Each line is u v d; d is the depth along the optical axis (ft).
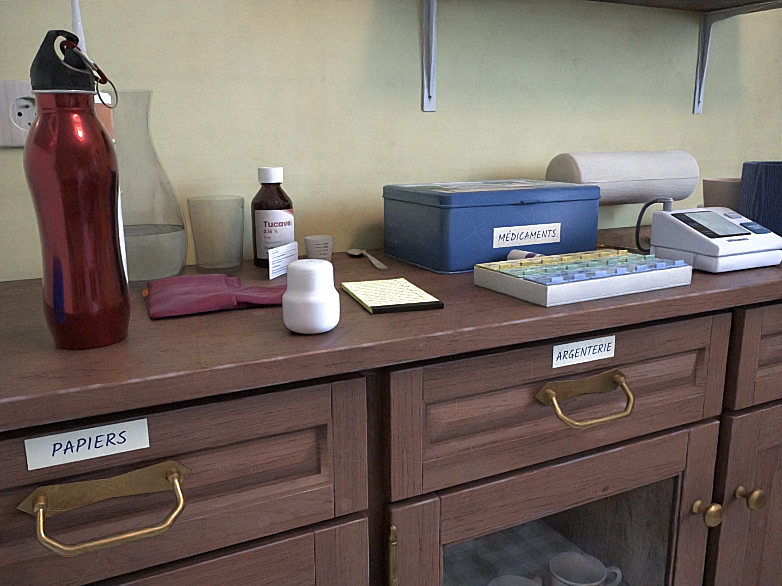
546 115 3.923
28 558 1.726
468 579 3.506
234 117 3.147
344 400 2.041
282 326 2.141
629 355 2.546
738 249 2.879
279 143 3.264
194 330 2.103
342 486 2.098
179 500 1.789
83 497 1.750
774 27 4.614
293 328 2.034
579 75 3.971
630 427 2.627
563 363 2.403
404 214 3.139
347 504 2.119
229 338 2.019
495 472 2.365
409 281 2.775
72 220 1.832
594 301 2.432
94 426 1.733
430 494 2.297
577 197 3.128
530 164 3.941
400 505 2.230
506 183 3.350
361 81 3.386
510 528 3.954
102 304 1.901
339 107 3.362
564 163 3.678
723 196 3.575
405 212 3.129
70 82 1.788
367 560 2.195
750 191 3.281
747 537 3.170
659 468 2.752
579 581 3.409
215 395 1.927
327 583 2.144
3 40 2.693
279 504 2.013
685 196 4.055
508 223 2.989
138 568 1.859
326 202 3.429
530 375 2.349
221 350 1.908
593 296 2.449
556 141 3.991
